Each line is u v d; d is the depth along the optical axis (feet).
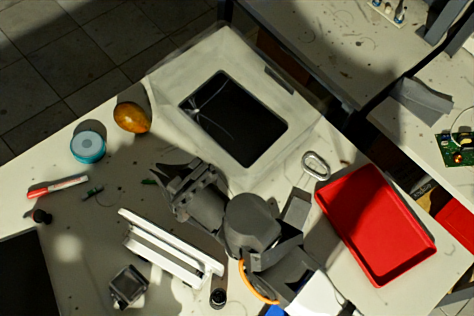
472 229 4.999
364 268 3.413
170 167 2.259
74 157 3.640
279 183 3.711
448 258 3.570
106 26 7.499
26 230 3.379
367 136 4.496
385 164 5.679
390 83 4.321
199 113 3.881
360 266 3.459
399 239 3.589
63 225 3.417
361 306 3.356
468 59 4.518
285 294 1.926
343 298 1.952
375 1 4.646
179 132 3.829
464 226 5.006
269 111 3.951
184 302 3.258
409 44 4.536
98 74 7.099
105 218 3.465
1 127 6.582
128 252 3.372
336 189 3.722
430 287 3.461
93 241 3.385
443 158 4.013
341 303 1.940
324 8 4.642
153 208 3.529
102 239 3.397
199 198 2.077
